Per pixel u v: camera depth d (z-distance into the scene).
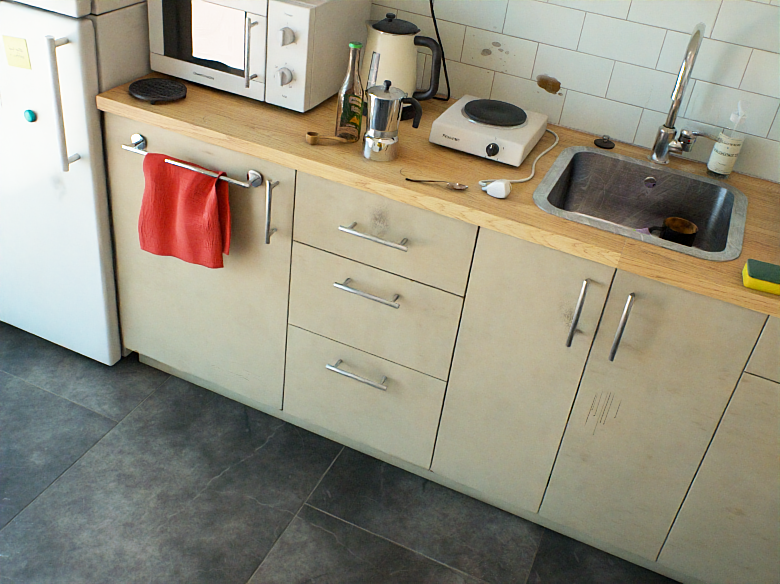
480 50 2.161
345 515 2.127
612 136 2.126
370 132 1.823
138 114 1.956
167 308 2.275
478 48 2.161
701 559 1.924
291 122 1.979
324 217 1.902
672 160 2.052
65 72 1.964
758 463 1.739
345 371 2.055
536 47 2.097
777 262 1.660
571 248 1.655
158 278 2.232
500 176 1.855
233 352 2.250
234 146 1.883
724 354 1.652
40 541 1.956
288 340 2.141
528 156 1.970
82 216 2.180
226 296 2.157
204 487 2.152
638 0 1.945
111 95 1.992
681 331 1.667
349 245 1.911
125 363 2.528
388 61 1.992
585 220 1.710
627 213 2.064
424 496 2.213
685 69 1.717
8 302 2.499
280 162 1.851
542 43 2.086
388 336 1.994
